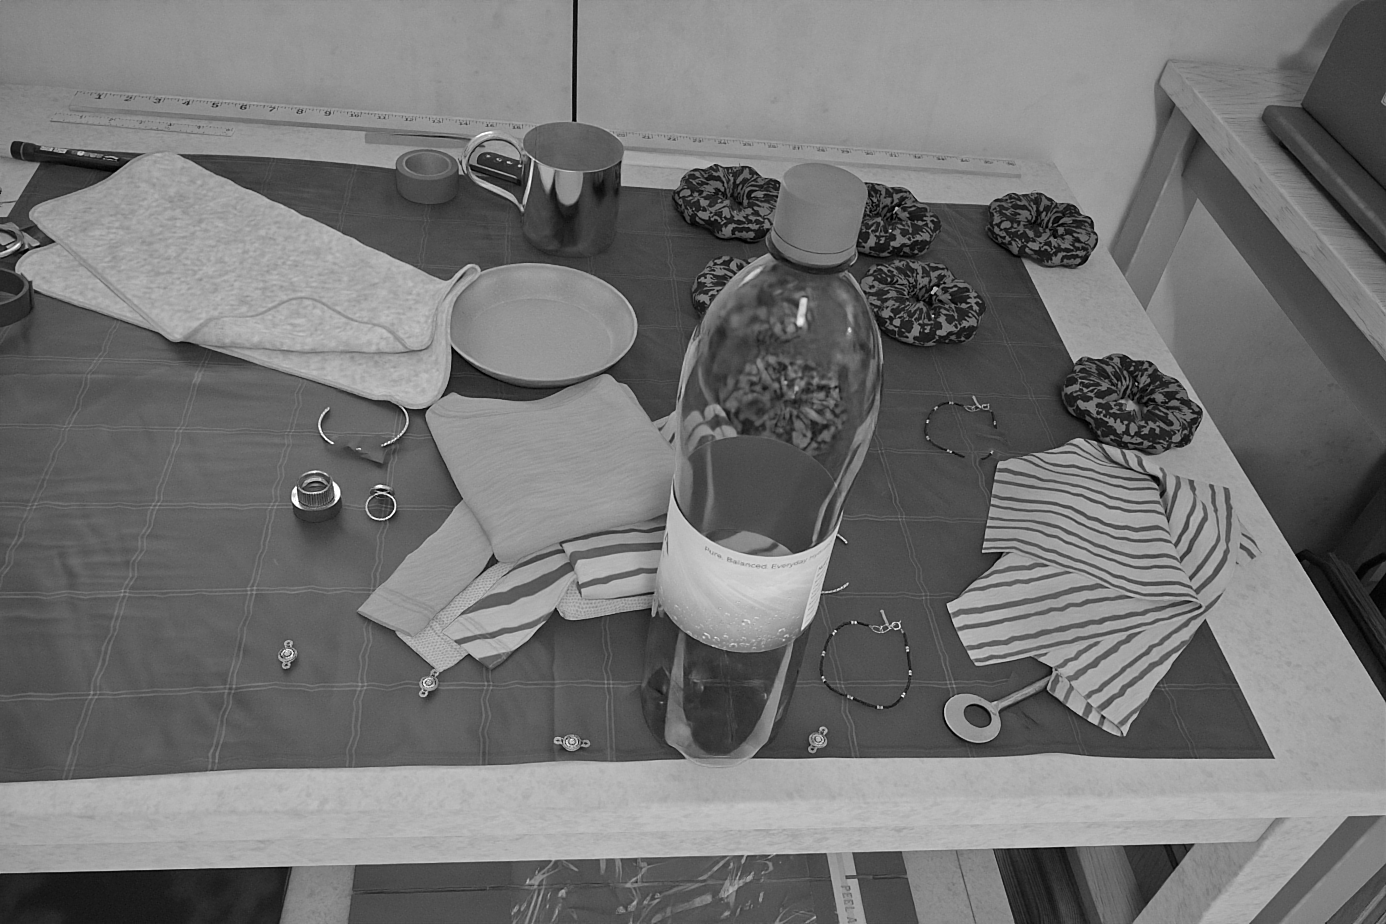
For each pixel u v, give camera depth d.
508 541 0.713
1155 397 0.923
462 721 0.653
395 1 1.092
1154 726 0.718
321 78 1.134
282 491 0.760
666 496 0.746
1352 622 1.359
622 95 1.178
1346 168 0.997
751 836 0.712
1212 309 1.447
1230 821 0.761
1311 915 1.006
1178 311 1.443
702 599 0.559
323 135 1.093
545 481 0.748
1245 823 0.765
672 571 0.568
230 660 0.662
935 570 0.789
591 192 0.957
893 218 1.087
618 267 0.999
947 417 0.911
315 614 0.693
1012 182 1.209
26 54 1.090
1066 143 1.268
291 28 1.099
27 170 0.987
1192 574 0.810
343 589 0.709
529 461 0.764
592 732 0.660
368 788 0.617
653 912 1.201
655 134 1.171
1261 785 0.697
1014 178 1.216
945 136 1.247
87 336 0.844
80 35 1.083
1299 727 0.733
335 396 0.832
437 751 0.637
